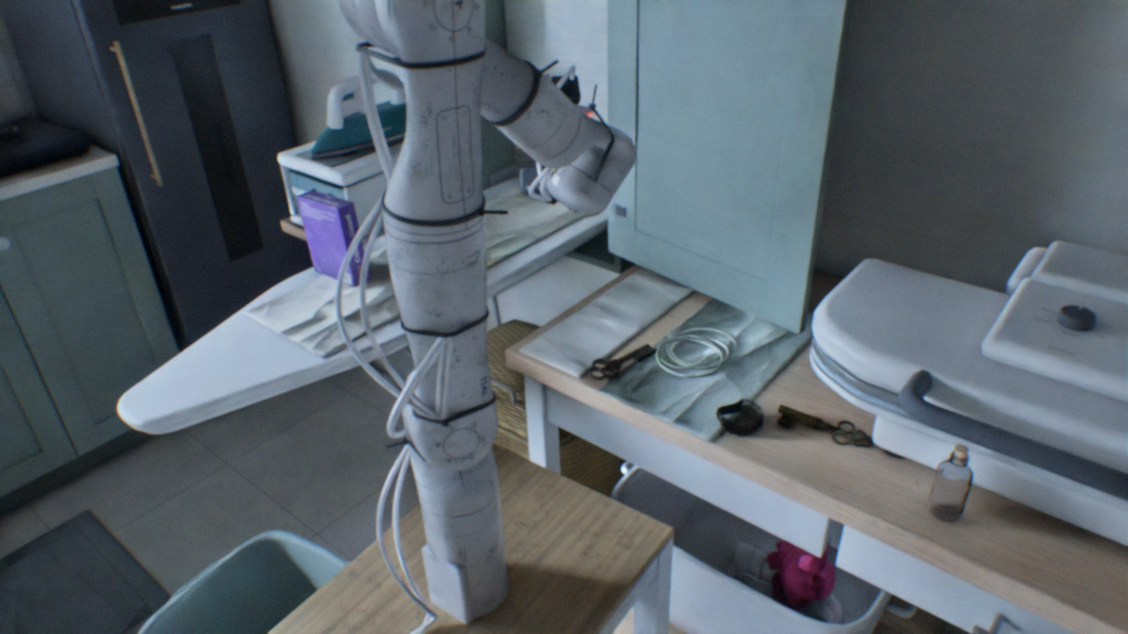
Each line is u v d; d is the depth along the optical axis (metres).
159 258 2.238
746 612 1.314
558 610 0.955
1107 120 1.099
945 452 0.970
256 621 1.779
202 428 2.500
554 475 1.161
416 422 0.783
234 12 2.177
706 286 1.388
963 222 1.285
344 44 2.146
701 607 1.399
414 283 0.708
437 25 0.595
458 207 0.679
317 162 1.714
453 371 0.755
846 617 1.499
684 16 1.213
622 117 1.389
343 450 2.384
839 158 1.376
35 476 2.161
